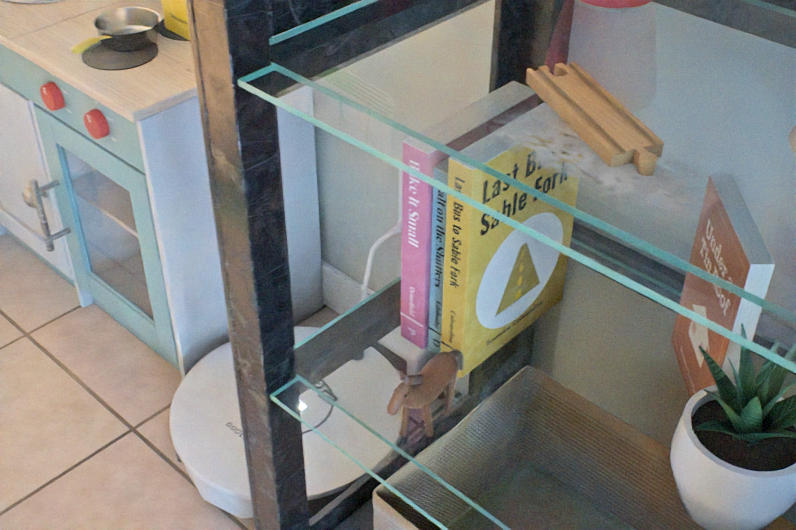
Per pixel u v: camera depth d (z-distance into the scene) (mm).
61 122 1431
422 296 979
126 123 1289
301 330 1538
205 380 1450
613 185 646
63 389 1563
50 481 1422
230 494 1298
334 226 1616
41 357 1620
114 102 1266
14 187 1705
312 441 1358
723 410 835
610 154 658
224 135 805
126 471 1434
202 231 1425
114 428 1499
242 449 1347
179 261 1418
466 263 900
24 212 1726
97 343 1647
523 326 1042
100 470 1436
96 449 1467
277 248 886
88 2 1508
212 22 744
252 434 1034
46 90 1378
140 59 1358
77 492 1404
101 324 1685
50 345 1643
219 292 1509
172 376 1587
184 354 1511
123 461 1449
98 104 1321
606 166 664
